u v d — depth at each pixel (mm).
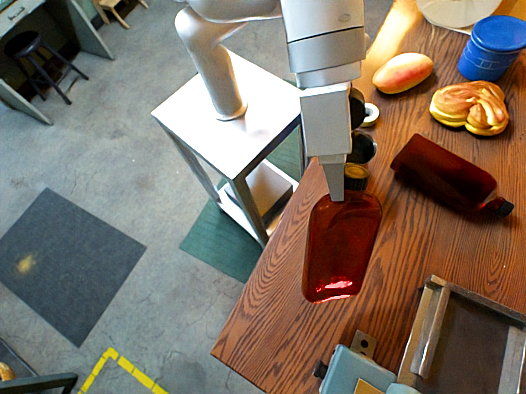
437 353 436
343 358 437
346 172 332
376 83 703
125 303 1506
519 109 647
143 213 1736
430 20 813
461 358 428
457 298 464
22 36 2062
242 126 876
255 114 889
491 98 619
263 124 867
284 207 1440
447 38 777
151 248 1624
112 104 2223
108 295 1537
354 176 325
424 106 691
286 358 502
